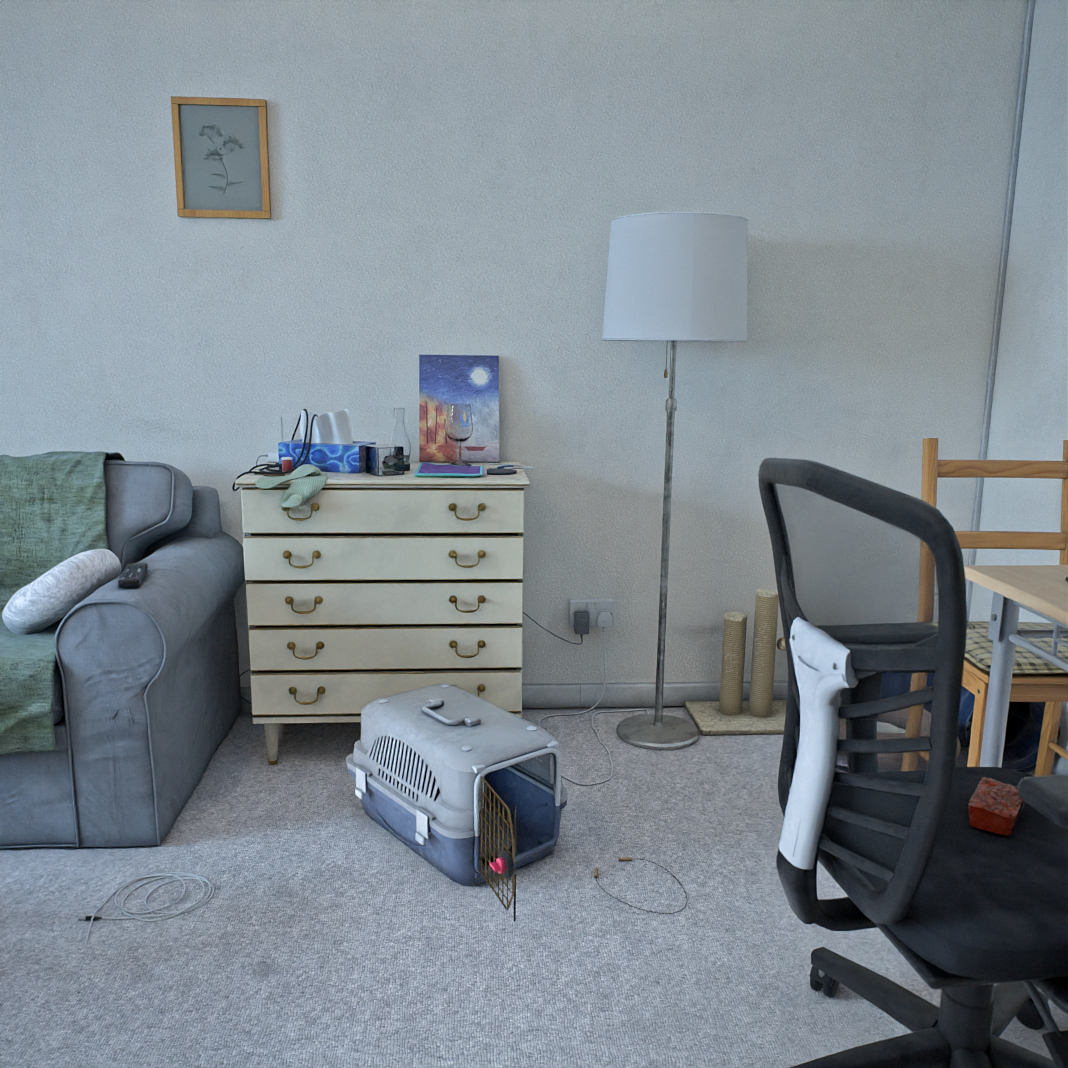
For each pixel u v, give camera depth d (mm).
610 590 3050
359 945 1858
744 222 2521
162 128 2691
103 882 2064
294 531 2477
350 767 2322
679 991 1737
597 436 2949
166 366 2820
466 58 2710
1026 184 2814
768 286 2894
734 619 2931
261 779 2562
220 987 1732
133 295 2774
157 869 2118
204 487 2796
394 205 2775
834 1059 1425
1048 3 2707
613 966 1805
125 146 2694
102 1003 1686
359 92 2708
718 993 1733
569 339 2885
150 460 2871
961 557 998
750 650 3123
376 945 1859
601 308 2873
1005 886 1242
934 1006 1510
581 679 3103
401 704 2300
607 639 3082
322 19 2664
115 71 2654
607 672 3104
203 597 2421
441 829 2019
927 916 1190
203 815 2363
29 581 2488
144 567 2284
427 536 2505
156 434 2857
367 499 2474
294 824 2324
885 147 2837
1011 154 2861
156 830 2198
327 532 2484
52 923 1916
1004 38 2799
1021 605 1730
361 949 1846
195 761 2500
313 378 2856
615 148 2785
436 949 1849
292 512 2467
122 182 2712
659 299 2470
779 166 2827
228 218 2750
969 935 1154
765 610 2912
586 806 2434
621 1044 1603
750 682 2999
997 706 1805
